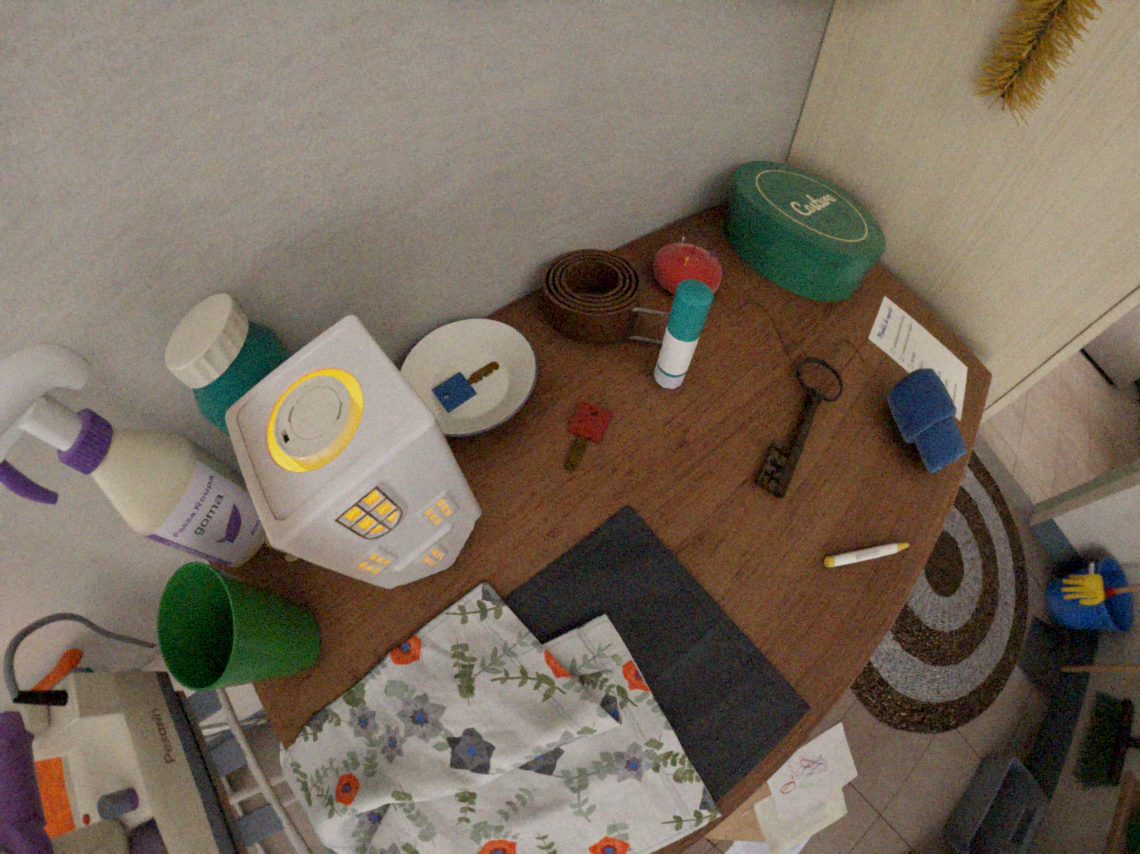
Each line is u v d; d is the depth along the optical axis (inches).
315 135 6.19
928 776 25.06
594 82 9.28
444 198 9.78
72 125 2.58
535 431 12.12
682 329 10.28
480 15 6.03
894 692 31.28
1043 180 7.70
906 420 10.75
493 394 12.38
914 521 10.22
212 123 4.44
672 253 14.06
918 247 15.17
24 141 2.15
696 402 12.51
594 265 13.78
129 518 5.82
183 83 3.53
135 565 9.08
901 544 9.62
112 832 3.32
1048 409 50.01
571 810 6.71
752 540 10.39
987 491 42.62
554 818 6.55
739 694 8.34
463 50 6.60
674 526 10.69
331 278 9.23
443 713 7.79
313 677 8.52
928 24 7.68
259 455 5.25
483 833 6.25
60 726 3.77
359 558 6.44
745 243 15.28
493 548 10.50
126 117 3.18
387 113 6.88
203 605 6.91
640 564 10.19
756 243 14.68
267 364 7.09
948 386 12.79
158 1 2.34
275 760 29.09
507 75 7.78
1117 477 24.77
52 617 4.89
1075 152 6.08
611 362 13.26
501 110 8.58
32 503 5.05
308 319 9.57
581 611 9.64
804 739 7.50
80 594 7.43
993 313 12.92
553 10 6.72
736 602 9.61
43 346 3.39
